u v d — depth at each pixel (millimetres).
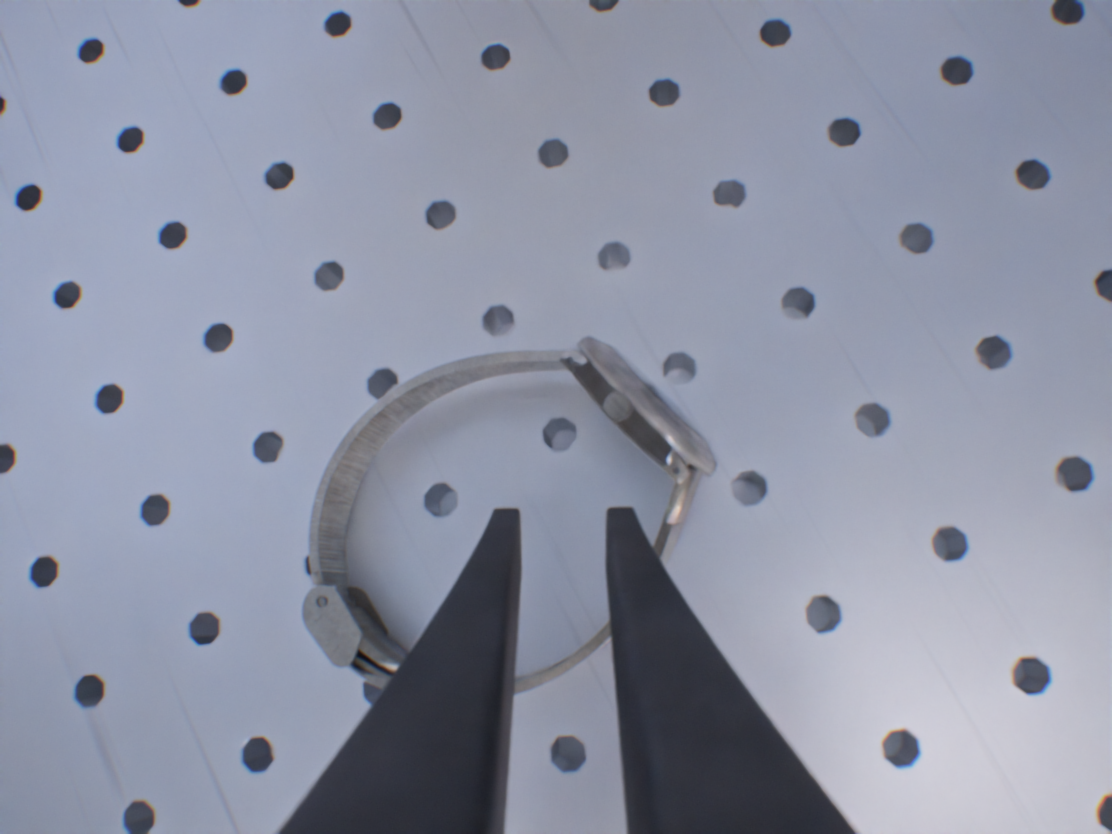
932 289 174
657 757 76
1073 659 158
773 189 181
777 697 162
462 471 177
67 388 190
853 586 165
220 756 171
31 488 186
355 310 186
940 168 178
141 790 172
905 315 173
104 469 185
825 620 176
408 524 176
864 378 172
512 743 166
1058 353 169
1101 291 180
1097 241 172
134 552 181
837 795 158
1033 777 155
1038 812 154
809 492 169
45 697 177
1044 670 160
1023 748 156
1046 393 168
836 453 170
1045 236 173
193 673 175
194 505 182
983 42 182
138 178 198
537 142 189
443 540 175
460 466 177
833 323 175
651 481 173
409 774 74
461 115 192
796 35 187
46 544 184
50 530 184
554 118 190
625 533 123
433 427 179
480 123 191
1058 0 183
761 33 191
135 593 180
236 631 176
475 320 183
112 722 175
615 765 163
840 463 169
